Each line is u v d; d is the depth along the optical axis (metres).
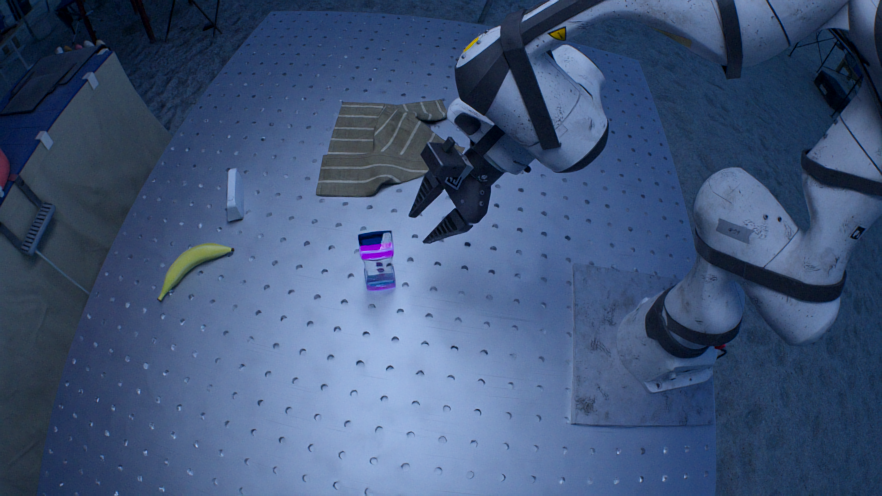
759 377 1.456
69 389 0.547
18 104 0.837
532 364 0.673
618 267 0.783
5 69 2.524
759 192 0.381
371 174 0.841
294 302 0.698
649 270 0.785
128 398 0.566
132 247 0.722
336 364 0.649
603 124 0.401
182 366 0.614
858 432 1.266
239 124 0.916
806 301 0.328
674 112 2.354
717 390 1.427
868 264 1.885
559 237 0.809
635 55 2.682
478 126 0.503
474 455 0.590
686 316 0.511
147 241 0.732
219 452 0.555
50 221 0.863
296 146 0.885
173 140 0.882
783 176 2.195
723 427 1.341
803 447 1.264
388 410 0.618
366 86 1.007
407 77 1.036
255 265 0.728
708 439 0.605
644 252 0.807
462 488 0.561
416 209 0.631
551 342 0.695
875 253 1.954
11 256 0.708
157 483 0.500
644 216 0.857
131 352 0.611
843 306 1.683
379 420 0.608
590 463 0.587
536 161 0.910
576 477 0.575
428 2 2.795
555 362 0.677
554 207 0.846
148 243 0.730
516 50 0.342
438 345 0.680
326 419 0.601
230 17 2.633
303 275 0.726
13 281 0.718
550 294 0.743
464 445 0.597
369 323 0.691
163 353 0.620
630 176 0.916
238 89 0.987
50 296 0.874
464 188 0.560
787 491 1.160
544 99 0.377
